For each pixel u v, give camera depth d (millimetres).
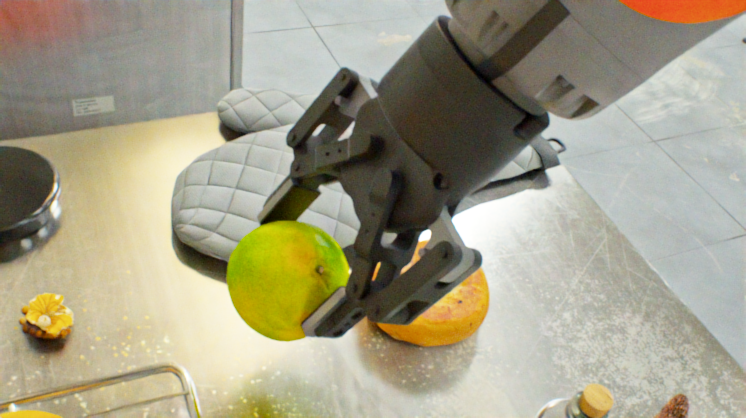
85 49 1556
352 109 400
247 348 468
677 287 1799
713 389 499
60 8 1472
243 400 441
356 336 487
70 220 524
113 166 570
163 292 490
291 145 417
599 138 2208
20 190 509
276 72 2208
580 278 557
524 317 521
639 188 2060
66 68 1569
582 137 2199
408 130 329
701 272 1850
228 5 1622
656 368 505
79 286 484
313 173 402
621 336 521
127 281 492
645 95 2424
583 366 497
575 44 284
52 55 1535
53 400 423
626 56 289
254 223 512
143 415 425
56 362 441
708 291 1805
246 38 2319
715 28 291
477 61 316
